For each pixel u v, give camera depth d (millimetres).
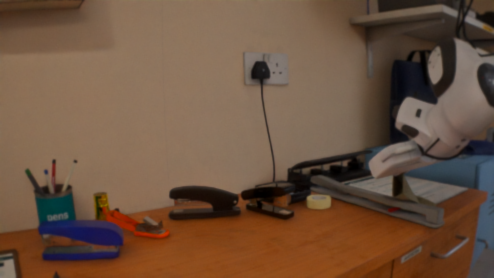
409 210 744
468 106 482
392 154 609
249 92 999
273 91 1042
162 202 890
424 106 605
